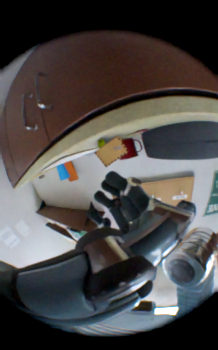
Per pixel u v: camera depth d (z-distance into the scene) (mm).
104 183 104
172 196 447
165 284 532
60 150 156
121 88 71
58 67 58
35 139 174
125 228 87
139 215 78
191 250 58
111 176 87
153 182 464
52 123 134
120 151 186
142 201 68
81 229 608
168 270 77
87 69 61
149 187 486
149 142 201
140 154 444
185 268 50
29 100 120
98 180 631
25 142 203
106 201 108
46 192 1092
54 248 1306
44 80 80
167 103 62
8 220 718
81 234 623
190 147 114
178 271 58
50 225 1237
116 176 86
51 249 1240
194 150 110
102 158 193
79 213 826
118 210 102
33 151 199
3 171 746
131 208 88
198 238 70
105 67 54
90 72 64
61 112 116
